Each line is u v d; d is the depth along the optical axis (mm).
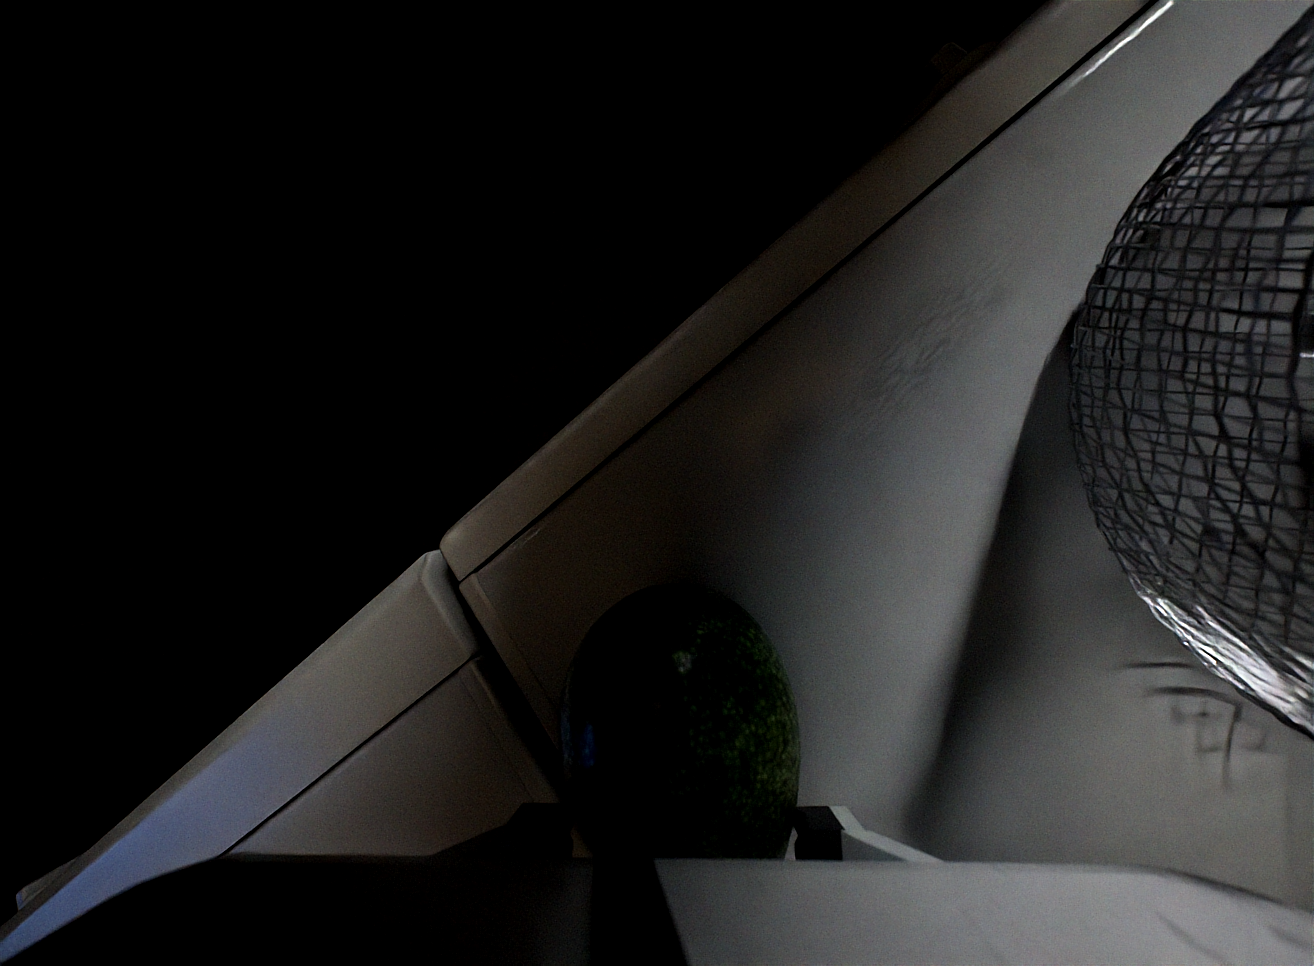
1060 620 149
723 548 178
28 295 1129
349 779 227
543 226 1167
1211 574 139
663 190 1082
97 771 841
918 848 159
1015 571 152
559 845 123
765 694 115
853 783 165
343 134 1347
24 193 1623
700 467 181
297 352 1387
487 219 1212
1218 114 103
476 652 214
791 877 87
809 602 170
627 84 1109
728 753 106
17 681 835
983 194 156
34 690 843
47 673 868
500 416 1194
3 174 1563
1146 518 111
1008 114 155
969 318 157
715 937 72
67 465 992
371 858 94
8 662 840
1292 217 73
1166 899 81
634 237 1100
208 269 1495
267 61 1434
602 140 1106
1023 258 153
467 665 208
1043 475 151
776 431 174
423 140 1270
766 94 459
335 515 1340
